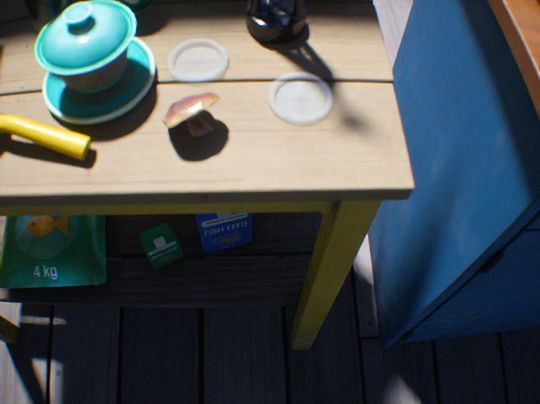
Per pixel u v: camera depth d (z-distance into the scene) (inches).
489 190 23.28
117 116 17.56
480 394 42.36
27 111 17.99
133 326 44.72
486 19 22.19
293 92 18.70
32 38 20.00
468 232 25.87
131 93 18.04
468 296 30.44
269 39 19.65
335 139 17.76
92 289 37.29
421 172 33.47
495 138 22.42
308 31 20.37
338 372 43.37
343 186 16.86
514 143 20.56
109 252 38.82
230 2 21.13
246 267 38.73
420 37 32.19
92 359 42.92
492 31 21.72
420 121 33.30
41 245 35.27
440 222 30.07
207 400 41.81
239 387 42.50
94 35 15.62
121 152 17.20
